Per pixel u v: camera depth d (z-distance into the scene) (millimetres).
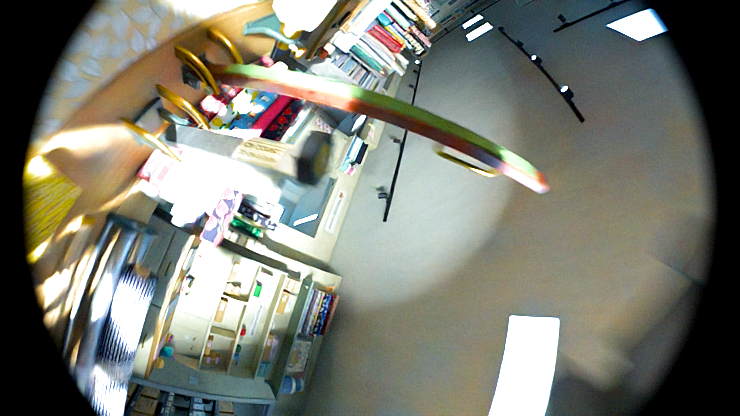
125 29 70
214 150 211
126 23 66
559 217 894
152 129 213
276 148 224
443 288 1314
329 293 2046
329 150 221
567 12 1204
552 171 1033
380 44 1616
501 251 1118
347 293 2112
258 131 412
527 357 645
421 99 3215
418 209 1952
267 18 302
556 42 1280
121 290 192
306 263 2577
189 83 226
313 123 3095
